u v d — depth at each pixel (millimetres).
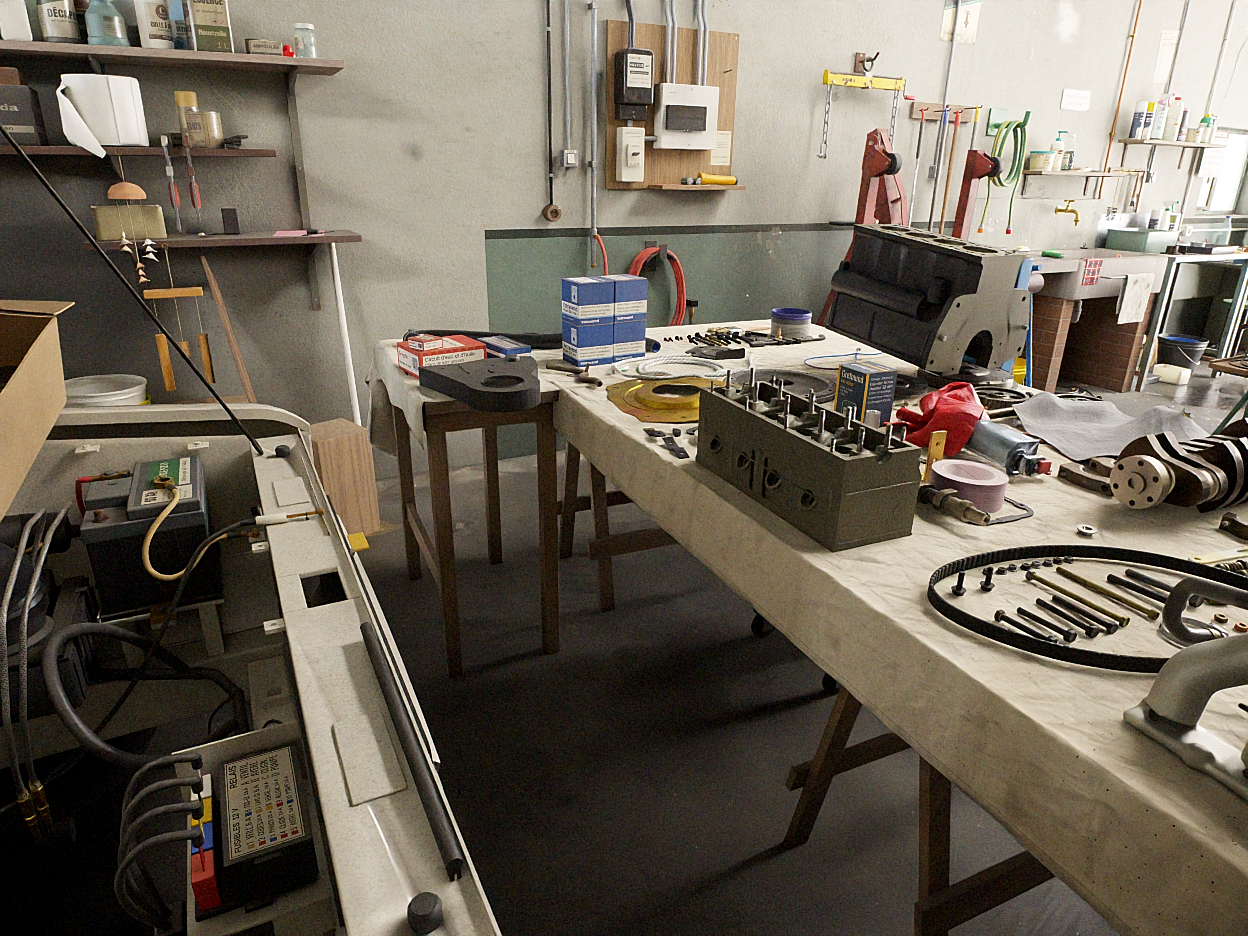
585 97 3255
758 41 3529
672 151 3496
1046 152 4418
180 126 2539
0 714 1088
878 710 954
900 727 921
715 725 1923
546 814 1649
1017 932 1402
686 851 1565
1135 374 4978
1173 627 843
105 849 1539
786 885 1492
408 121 2974
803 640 1085
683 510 1371
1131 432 1568
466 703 1987
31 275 2594
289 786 802
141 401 2593
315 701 819
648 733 1892
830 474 1086
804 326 2465
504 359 1955
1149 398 4835
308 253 2954
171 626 1433
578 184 3367
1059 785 731
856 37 3758
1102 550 1086
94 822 1601
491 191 3207
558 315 3527
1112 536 1165
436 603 2438
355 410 3065
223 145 2524
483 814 1646
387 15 2822
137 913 721
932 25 3939
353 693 833
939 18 3944
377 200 3017
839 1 3650
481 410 1714
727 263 3849
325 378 3151
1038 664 856
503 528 2950
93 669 1320
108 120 2315
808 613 1068
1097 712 780
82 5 2323
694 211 3669
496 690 2038
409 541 2522
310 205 2916
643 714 1958
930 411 1558
